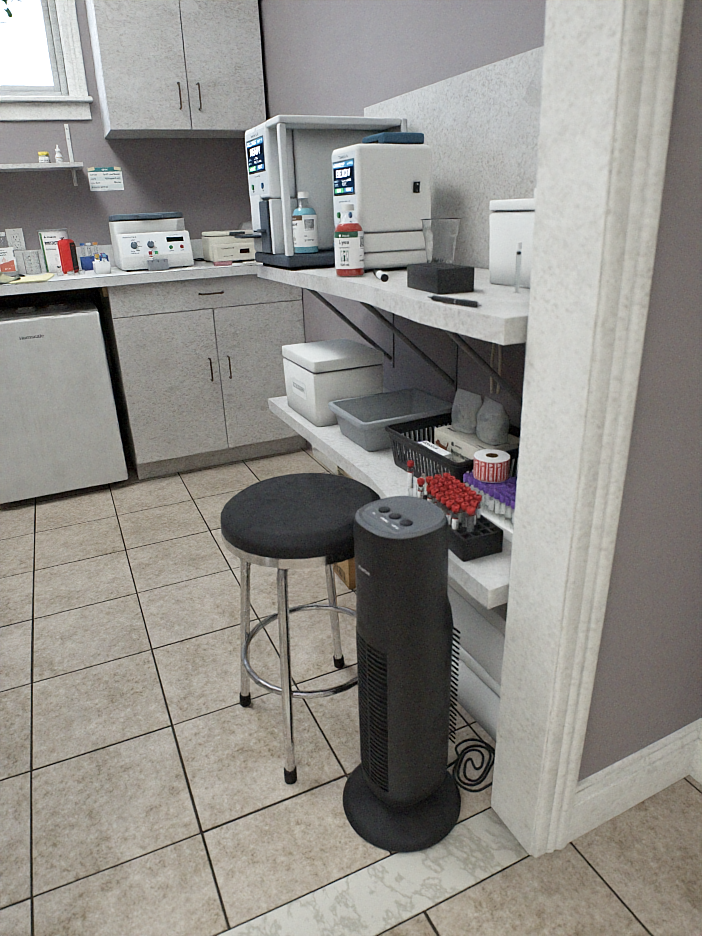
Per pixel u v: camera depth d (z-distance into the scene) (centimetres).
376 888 107.4
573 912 101.9
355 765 132.7
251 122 272.6
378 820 117.1
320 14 213.3
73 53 259.2
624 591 96.5
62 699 153.7
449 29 152.6
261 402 288.9
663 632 105.5
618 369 78.0
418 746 109.5
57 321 240.9
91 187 280.3
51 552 223.7
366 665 106.5
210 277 260.6
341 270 147.7
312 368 177.8
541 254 81.2
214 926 102.0
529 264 114.5
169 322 259.6
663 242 76.0
